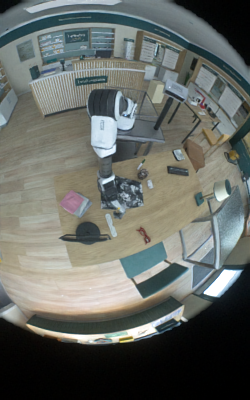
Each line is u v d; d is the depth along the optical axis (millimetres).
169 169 775
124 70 1533
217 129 2249
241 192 1231
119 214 608
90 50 2222
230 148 1953
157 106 2407
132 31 1570
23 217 1267
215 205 1251
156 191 715
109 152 388
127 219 638
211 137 1399
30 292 657
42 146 1801
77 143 1818
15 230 1162
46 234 1190
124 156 1532
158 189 721
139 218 638
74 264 501
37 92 1556
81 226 608
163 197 693
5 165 1635
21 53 1568
